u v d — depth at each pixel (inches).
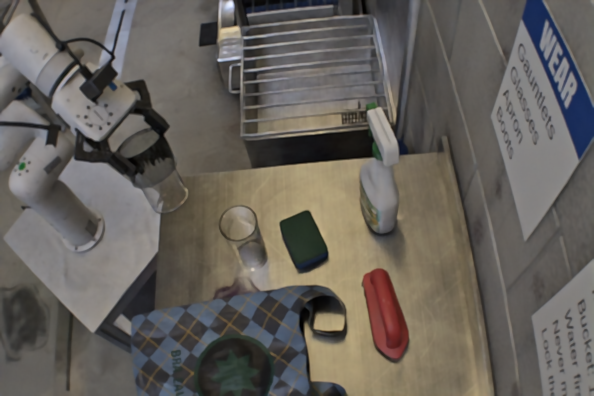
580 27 16.03
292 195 40.96
